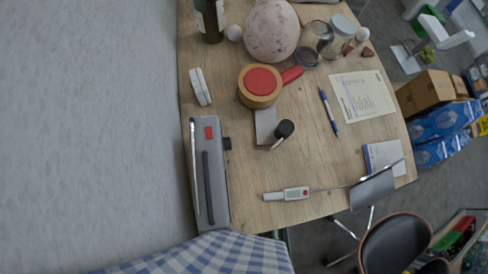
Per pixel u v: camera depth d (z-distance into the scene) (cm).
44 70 7.4
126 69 20.1
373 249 75.8
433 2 132.5
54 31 7.7
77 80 11.2
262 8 34.0
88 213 10.6
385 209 127.0
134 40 22.5
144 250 16.9
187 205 37.7
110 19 15.6
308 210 41.1
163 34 37.5
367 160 43.0
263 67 41.9
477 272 41.7
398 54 162.4
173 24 48.2
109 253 11.4
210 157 31.8
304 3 55.7
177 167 36.5
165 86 36.4
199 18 40.2
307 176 42.8
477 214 121.8
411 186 131.3
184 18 52.5
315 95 47.4
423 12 147.8
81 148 11.3
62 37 8.8
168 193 28.7
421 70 161.8
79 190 10.2
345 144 44.7
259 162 43.2
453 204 126.6
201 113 45.4
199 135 32.5
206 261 18.9
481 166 137.7
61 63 9.1
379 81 49.4
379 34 168.6
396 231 78.4
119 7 17.3
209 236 27.0
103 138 14.5
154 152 26.4
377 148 43.9
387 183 41.7
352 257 118.4
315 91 47.6
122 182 16.5
